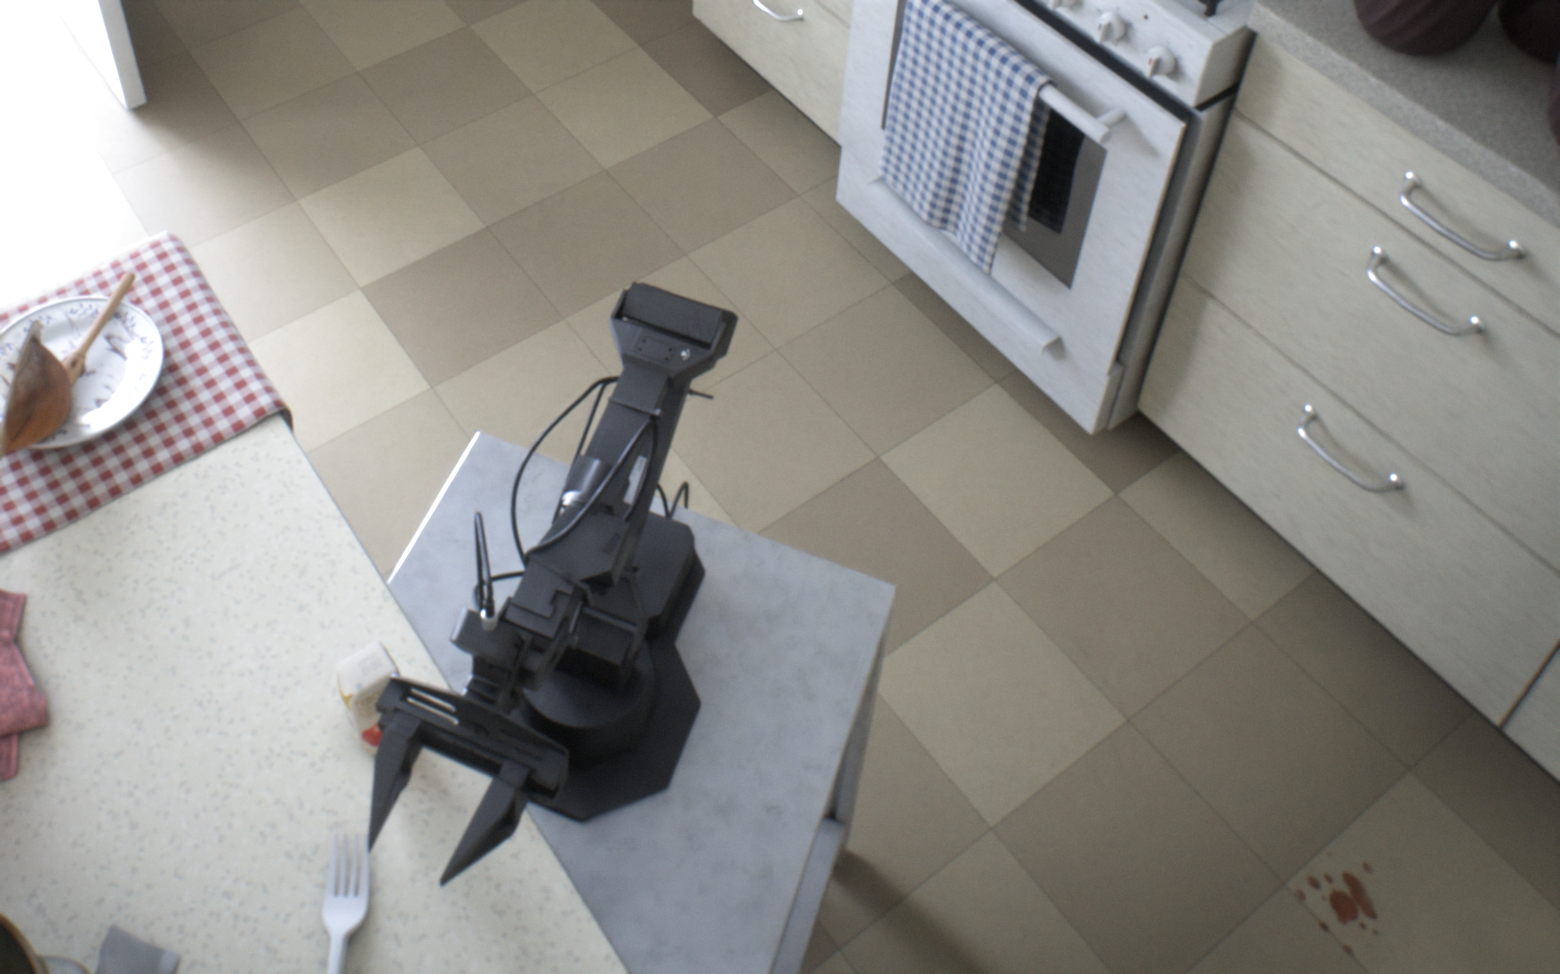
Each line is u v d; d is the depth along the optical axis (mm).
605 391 2566
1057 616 2261
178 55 3206
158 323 1714
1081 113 2070
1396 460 2007
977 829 2037
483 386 2575
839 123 2823
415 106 3085
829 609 1624
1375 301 1940
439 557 1672
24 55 3209
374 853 1294
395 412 2537
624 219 2854
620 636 1454
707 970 1368
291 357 2623
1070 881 1988
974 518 2383
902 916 1959
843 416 2525
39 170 2959
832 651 1589
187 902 1266
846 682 1564
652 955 1377
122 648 1431
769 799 1478
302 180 2934
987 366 2598
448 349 2633
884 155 2463
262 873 1283
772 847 1445
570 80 3140
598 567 1312
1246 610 2266
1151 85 2070
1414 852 2012
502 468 1755
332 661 1420
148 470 1572
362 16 3296
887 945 1934
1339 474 2100
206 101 3101
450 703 1222
